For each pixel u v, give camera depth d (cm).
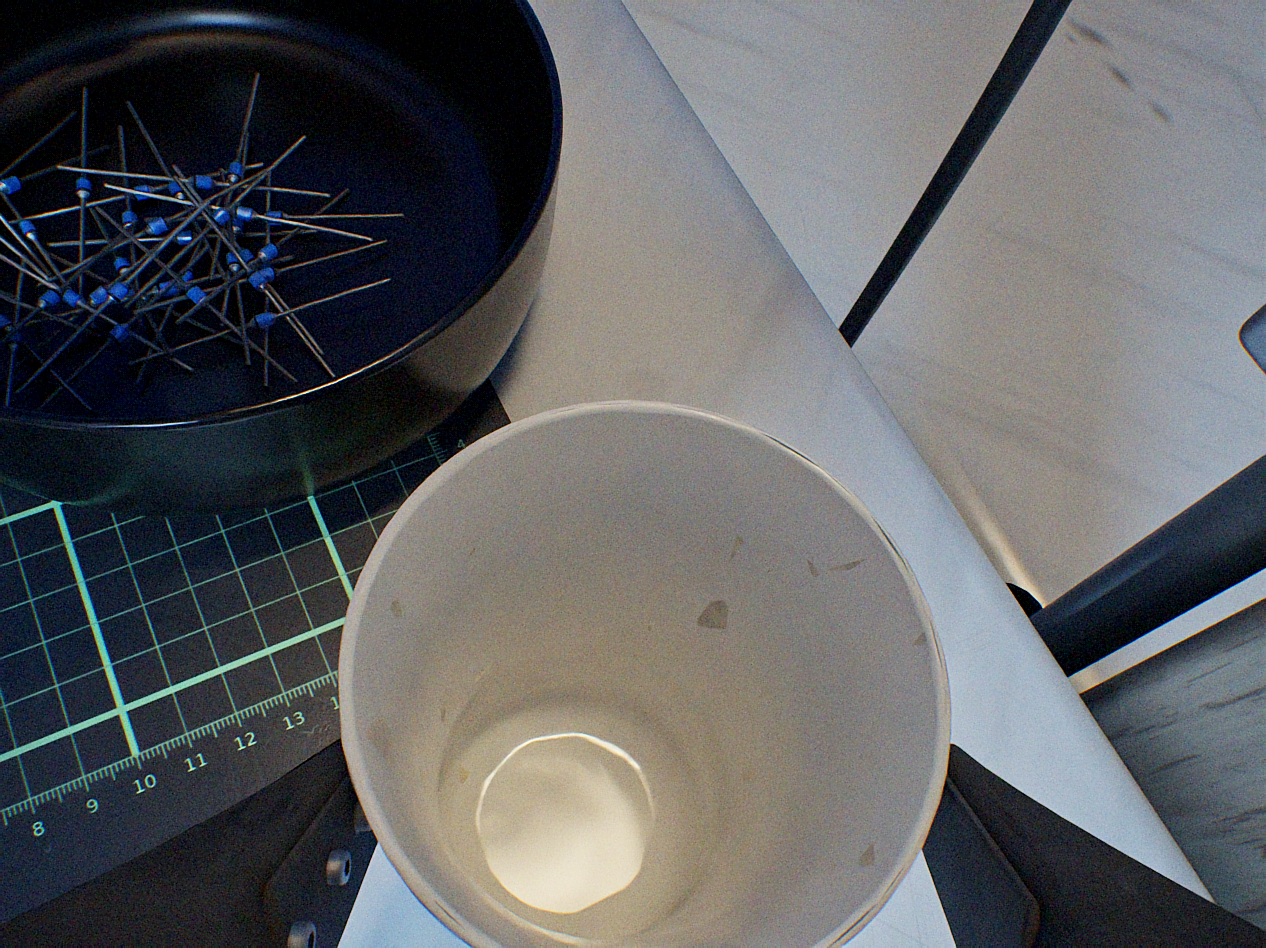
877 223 60.5
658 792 20.9
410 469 24.9
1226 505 25.3
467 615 14.7
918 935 22.2
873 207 61.0
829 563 13.3
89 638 22.2
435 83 28.4
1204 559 26.3
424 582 12.7
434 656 14.1
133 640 22.3
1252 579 54.1
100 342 24.4
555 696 21.2
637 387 27.1
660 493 14.0
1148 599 28.5
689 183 30.3
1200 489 55.9
